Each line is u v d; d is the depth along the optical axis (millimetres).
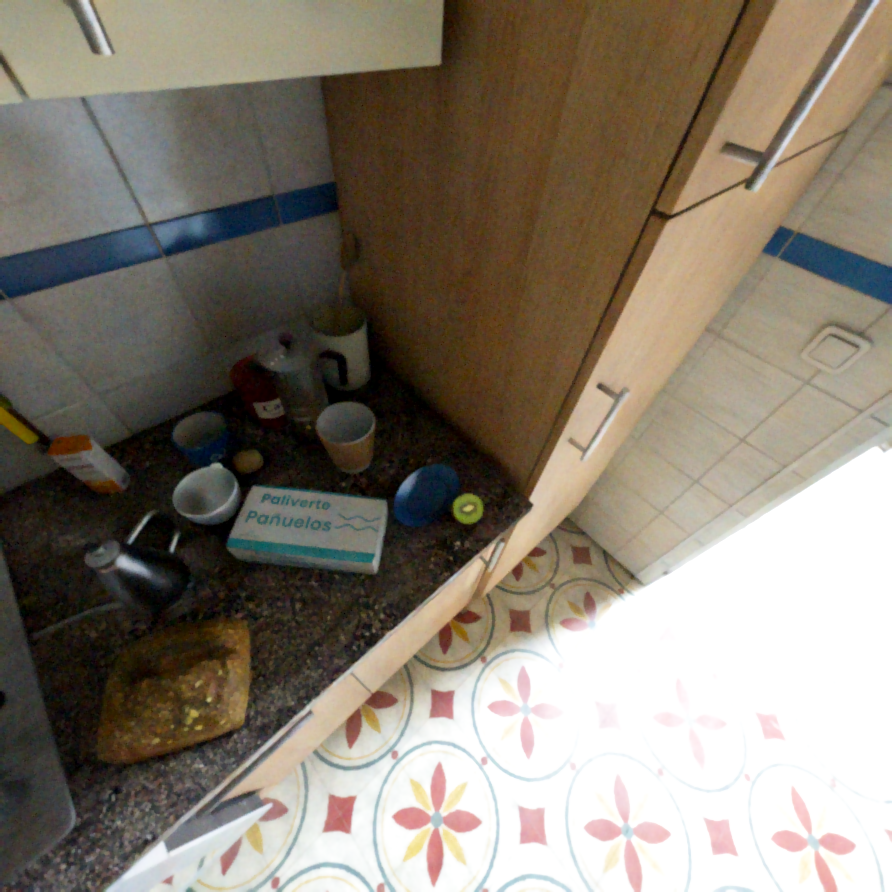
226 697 469
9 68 233
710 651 1448
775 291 795
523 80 384
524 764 1211
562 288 471
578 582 1570
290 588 606
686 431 1100
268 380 717
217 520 624
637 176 353
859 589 1636
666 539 1367
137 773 466
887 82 576
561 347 518
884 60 501
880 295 689
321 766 1175
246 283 728
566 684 1350
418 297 702
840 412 817
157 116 514
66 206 510
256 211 663
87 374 647
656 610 1525
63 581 589
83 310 590
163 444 750
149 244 593
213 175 593
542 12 343
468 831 1112
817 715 1346
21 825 429
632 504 1403
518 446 707
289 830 1088
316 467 743
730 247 577
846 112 537
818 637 1506
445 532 681
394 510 679
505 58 386
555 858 1091
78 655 534
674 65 298
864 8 248
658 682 1374
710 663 1423
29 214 492
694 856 1113
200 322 717
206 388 809
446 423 868
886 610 1589
